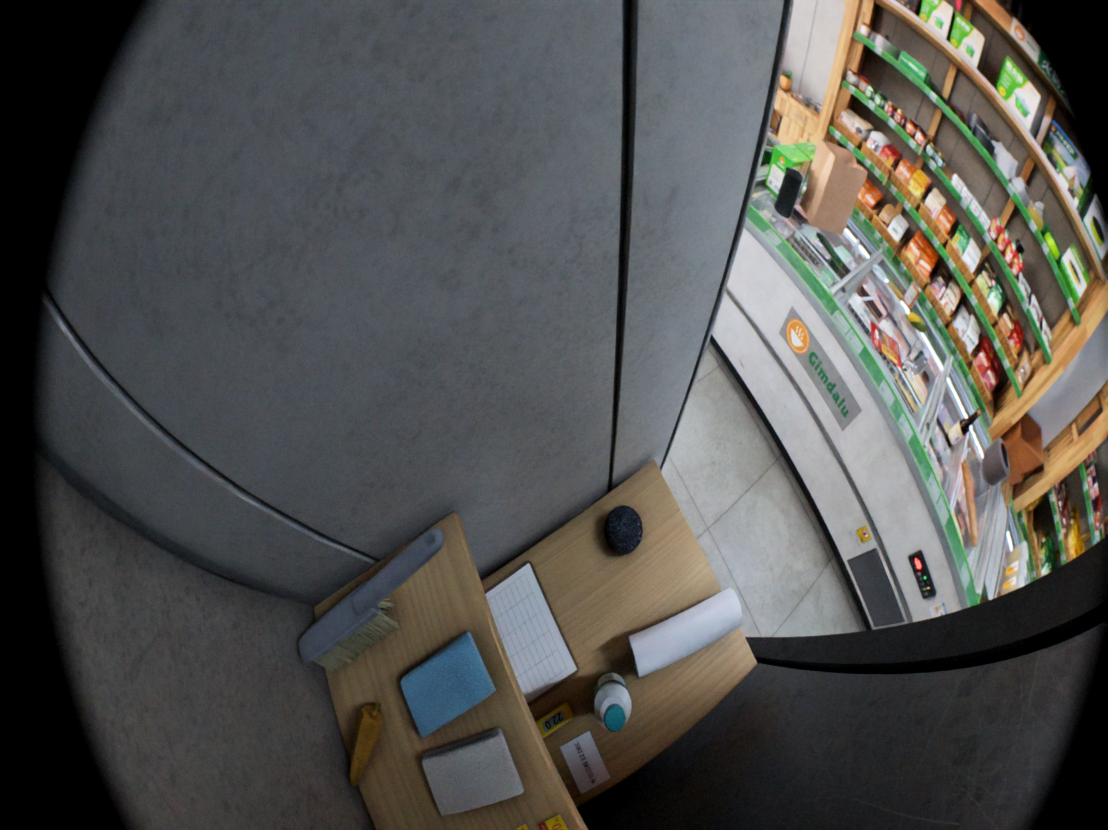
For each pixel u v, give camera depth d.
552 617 0.630
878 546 1.049
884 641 0.290
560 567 0.672
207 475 0.139
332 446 0.226
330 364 0.181
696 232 0.304
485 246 0.201
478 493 0.426
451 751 0.271
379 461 0.275
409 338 0.213
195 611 0.136
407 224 0.159
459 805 0.243
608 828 0.397
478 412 0.316
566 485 0.584
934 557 0.714
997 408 0.994
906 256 1.520
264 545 0.230
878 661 0.268
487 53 0.116
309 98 0.078
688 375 0.554
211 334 0.100
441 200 0.162
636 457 0.703
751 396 1.773
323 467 0.232
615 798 0.487
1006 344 0.735
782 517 1.544
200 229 0.067
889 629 0.297
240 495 0.177
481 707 0.308
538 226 0.213
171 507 0.114
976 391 1.119
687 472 1.684
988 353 1.002
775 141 1.470
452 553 0.377
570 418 0.428
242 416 0.146
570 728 0.547
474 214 0.181
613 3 0.118
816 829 0.150
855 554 1.217
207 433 0.126
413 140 0.128
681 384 0.564
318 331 0.161
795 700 0.378
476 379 0.284
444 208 0.166
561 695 0.574
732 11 0.135
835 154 1.033
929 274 1.472
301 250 0.123
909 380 1.049
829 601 1.337
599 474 0.642
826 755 0.226
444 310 0.217
